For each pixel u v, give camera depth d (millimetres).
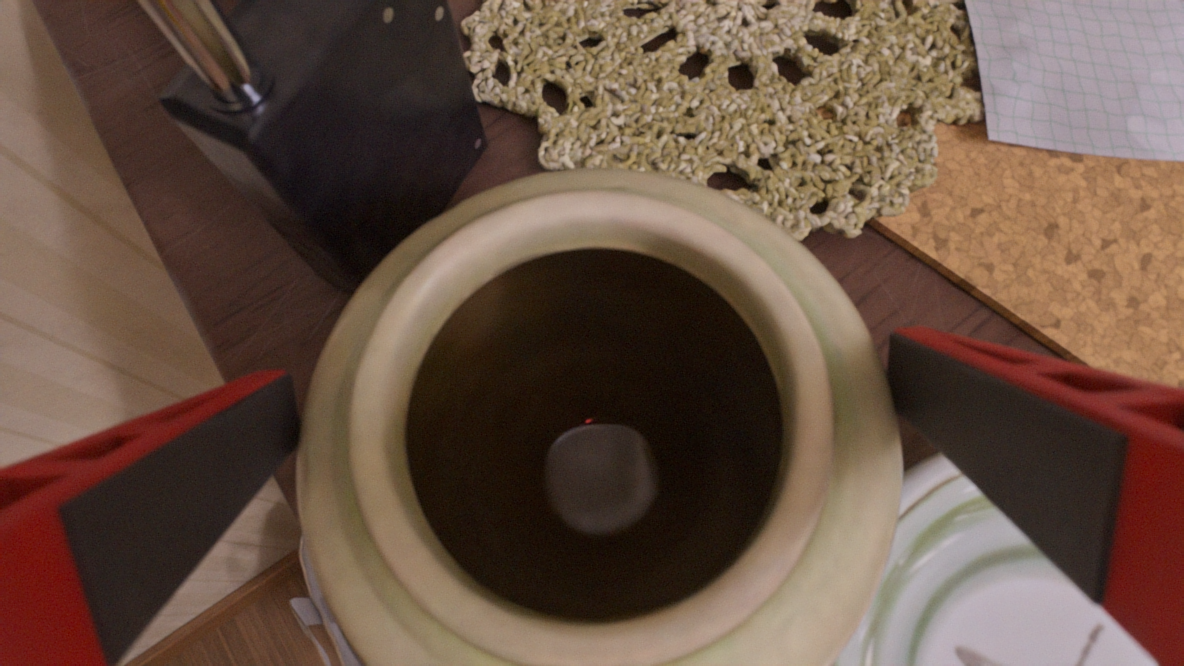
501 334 127
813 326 86
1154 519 51
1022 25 170
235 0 190
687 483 131
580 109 168
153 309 378
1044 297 149
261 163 103
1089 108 164
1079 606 122
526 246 90
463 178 165
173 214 166
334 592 84
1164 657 50
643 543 129
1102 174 159
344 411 86
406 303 82
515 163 169
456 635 75
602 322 131
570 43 175
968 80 169
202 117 100
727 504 123
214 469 75
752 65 170
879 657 119
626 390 137
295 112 104
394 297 83
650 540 129
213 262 161
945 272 153
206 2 86
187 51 90
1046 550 63
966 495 123
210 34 89
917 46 169
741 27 174
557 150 163
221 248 163
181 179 170
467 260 85
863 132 160
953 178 160
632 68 172
